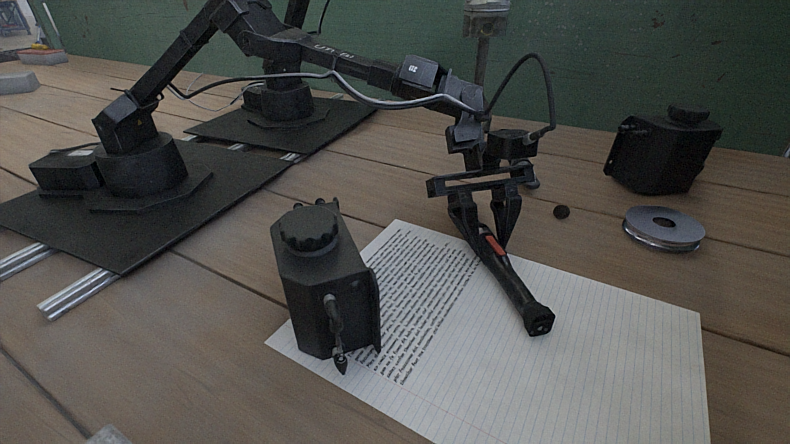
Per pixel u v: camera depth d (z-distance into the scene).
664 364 0.397
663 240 0.541
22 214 0.635
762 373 0.387
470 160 0.519
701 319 0.447
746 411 0.355
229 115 1.053
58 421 0.364
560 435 0.340
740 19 0.745
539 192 0.706
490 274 0.520
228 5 0.471
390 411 0.362
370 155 0.868
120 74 1.669
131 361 0.418
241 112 1.073
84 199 0.654
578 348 0.416
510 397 0.371
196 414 0.366
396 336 0.436
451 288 0.499
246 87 1.040
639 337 0.426
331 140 0.951
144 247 0.548
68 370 0.411
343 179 0.771
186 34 0.528
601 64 0.897
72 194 0.671
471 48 1.030
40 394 0.389
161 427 0.356
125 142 0.630
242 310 0.478
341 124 0.967
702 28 0.779
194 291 0.509
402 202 0.689
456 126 0.518
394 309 0.471
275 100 0.945
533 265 0.533
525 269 0.526
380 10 1.108
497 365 0.401
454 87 0.511
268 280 0.523
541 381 0.384
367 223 0.635
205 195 0.673
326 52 0.511
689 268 0.521
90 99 1.335
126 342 0.440
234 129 0.957
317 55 0.514
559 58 0.935
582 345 0.419
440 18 1.033
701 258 0.538
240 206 0.692
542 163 0.809
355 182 0.759
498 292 0.491
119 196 0.656
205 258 0.567
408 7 1.063
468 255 0.555
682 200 0.670
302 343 0.407
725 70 0.792
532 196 0.696
